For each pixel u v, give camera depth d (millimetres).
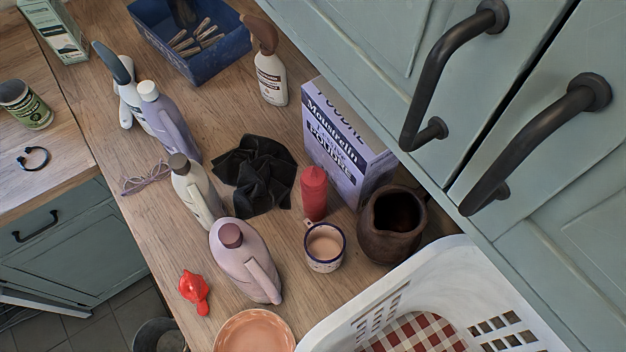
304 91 731
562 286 244
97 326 1646
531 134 157
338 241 813
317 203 770
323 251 827
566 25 157
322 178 718
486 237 291
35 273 1195
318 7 331
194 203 704
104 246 1296
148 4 1077
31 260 1133
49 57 1096
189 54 1077
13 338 1631
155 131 779
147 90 709
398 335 744
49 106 1020
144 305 1681
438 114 261
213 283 809
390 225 846
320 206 790
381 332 748
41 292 1284
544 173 208
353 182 766
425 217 679
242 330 759
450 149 270
